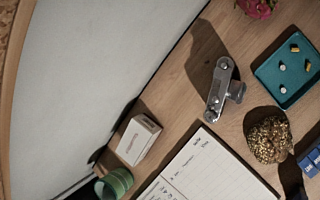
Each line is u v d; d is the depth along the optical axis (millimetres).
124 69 355
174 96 477
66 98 282
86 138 473
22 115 222
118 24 236
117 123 577
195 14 372
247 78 379
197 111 462
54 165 431
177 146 521
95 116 419
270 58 335
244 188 448
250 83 379
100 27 216
